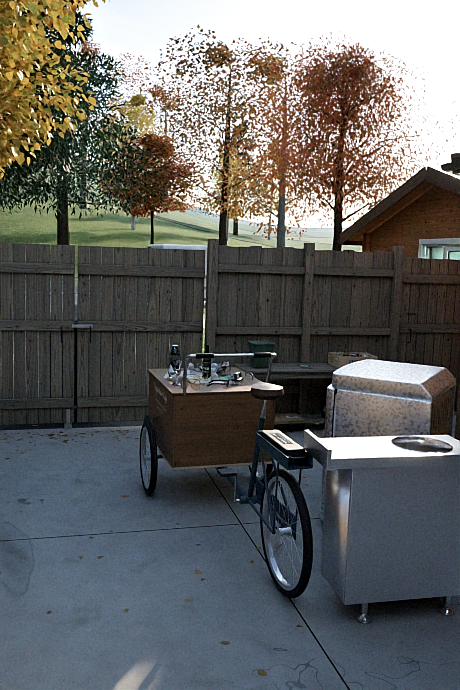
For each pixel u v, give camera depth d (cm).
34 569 341.4
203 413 415.2
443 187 742.6
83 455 534.5
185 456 415.4
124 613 302.9
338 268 655.2
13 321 588.3
